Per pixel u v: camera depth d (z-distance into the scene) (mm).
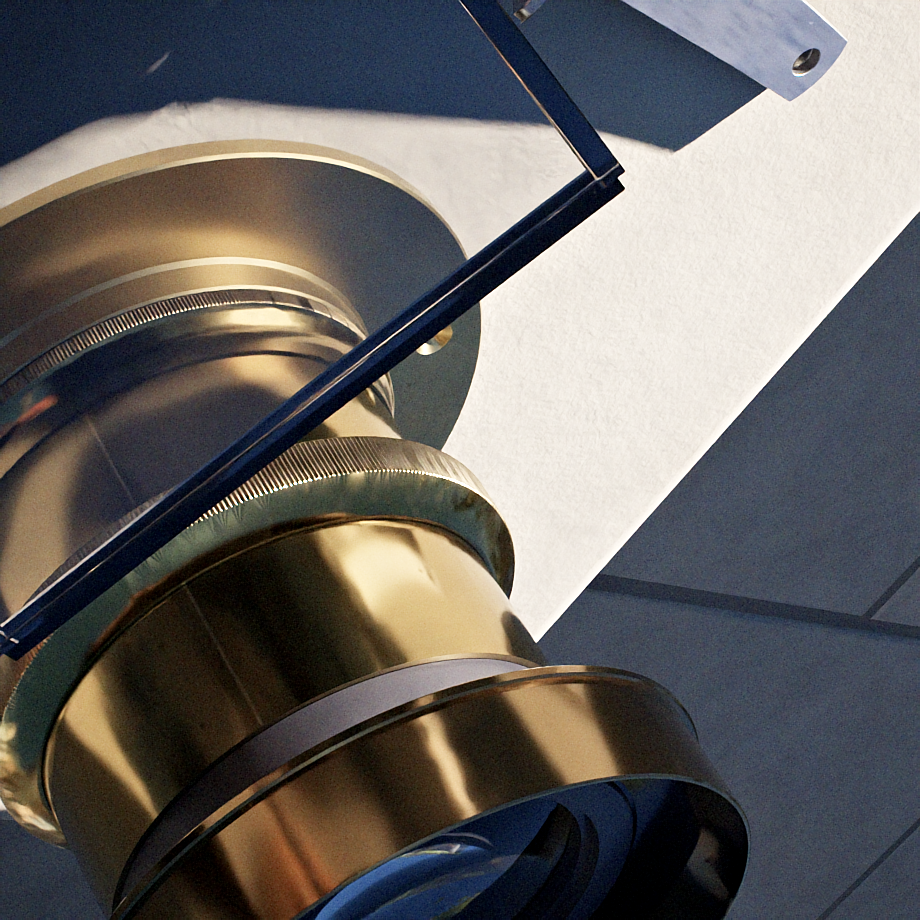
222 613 308
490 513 339
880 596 1726
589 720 297
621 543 452
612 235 385
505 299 383
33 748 320
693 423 434
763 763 1818
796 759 1841
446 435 394
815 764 1864
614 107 363
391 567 317
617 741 297
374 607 311
